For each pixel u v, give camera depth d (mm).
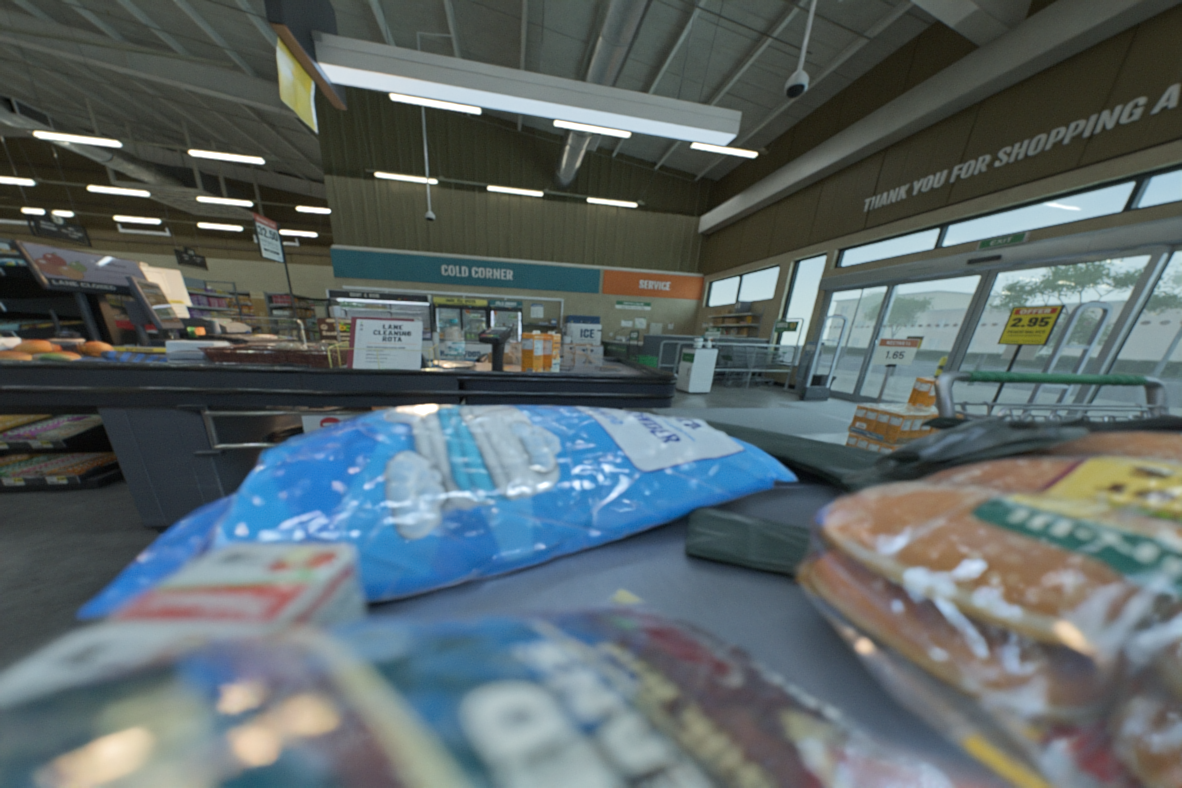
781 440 465
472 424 347
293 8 1201
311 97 1429
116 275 1658
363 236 7578
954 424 457
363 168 7202
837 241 5479
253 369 1173
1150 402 770
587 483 307
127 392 1146
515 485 285
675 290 9195
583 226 8353
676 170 8349
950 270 3951
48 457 1826
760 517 350
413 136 7191
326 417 1307
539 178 7860
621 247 8673
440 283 8080
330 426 323
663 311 9347
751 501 384
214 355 1236
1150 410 721
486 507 263
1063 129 3206
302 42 1253
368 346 1280
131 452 1237
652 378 1387
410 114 7063
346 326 3214
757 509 366
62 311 1583
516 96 1499
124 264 1700
